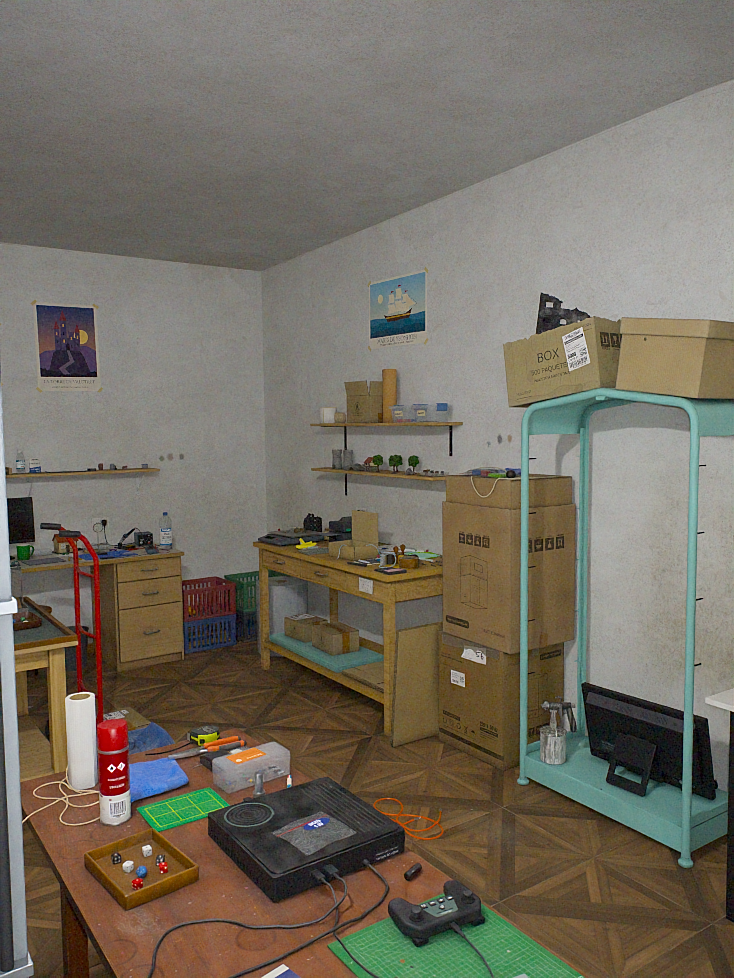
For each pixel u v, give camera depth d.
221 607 6.079
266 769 2.051
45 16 2.524
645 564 3.531
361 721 4.364
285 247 5.564
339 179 4.147
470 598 3.822
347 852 1.565
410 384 4.835
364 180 4.173
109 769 1.761
